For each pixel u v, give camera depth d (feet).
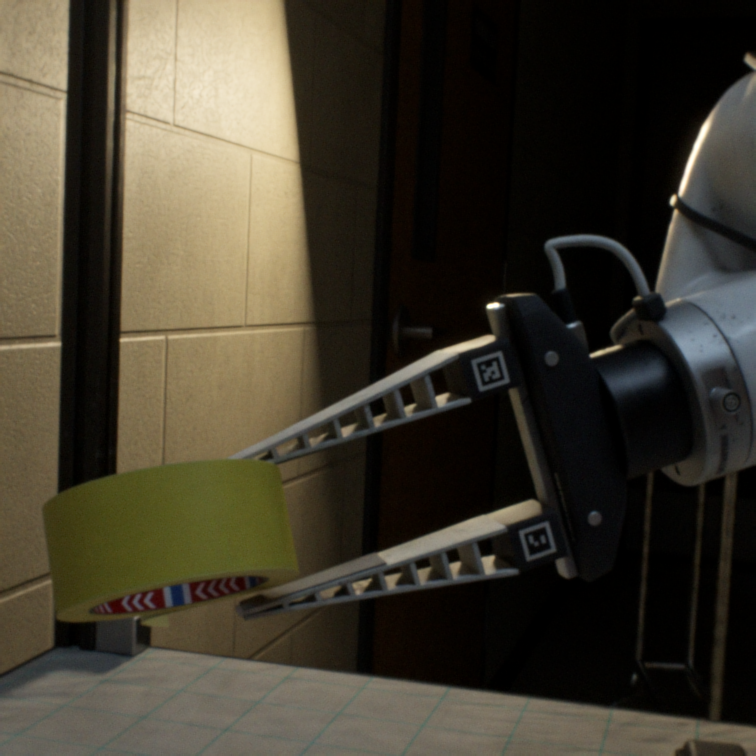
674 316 1.684
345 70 5.674
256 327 4.855
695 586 8.955
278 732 2.319
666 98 16.399
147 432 4.024
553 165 11.563
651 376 1.661
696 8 16.351
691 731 2.420
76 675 2.596
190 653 2.781
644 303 1.670
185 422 4.294
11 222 3.210
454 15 7.411
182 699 2.477
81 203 2.705
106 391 2.772
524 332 1.642
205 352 4.414
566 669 11.731
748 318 1.664
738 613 14.102
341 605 6.161
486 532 1.662
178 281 4.168
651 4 16.515
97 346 2.703
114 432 2.791
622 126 16.734
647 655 12.301
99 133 2.667
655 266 16.588
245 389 4.790
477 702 2.535
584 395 1.658
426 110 7.177
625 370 1.668
